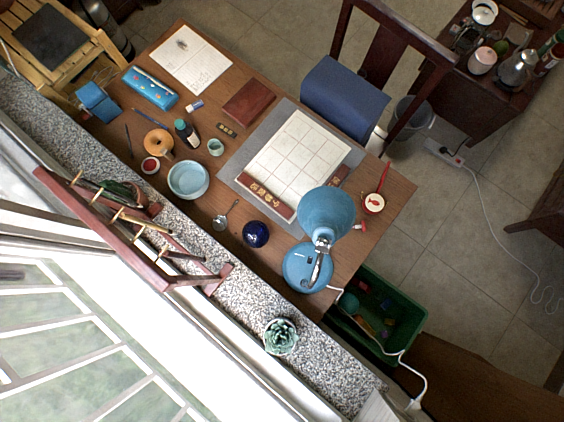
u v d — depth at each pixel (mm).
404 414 607
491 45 1428
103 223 434
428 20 1991
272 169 949
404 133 1666
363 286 1544
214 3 2021
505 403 805
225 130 972
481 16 1189
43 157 802
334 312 1562
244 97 976
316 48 1939
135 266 418
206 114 997
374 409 644
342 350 726
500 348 1527
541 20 1421
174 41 1060
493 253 1638
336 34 1077
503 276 1610
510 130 1807
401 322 1527
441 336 1541
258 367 684
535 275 1611
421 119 1696
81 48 917
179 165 909
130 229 784
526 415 726
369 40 1953
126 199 605
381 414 608
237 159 958
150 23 1984
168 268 735
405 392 1299
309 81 964
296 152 962
